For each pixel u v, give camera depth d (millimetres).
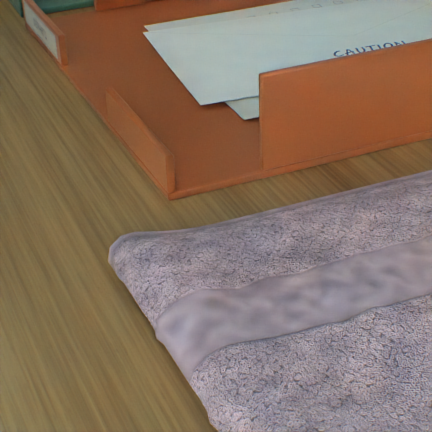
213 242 380
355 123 461
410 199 402
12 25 638
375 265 363
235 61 556
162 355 348
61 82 557
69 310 373
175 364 344
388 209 396
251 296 348
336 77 445
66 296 381
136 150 467
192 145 477
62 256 405
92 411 325
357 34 586
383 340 326
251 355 318
